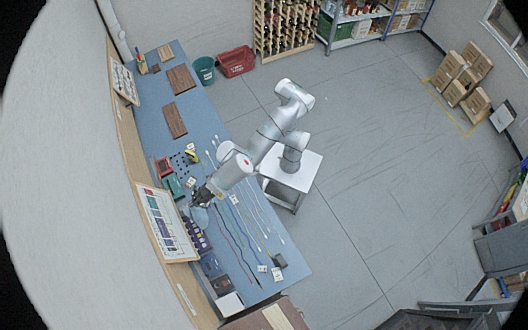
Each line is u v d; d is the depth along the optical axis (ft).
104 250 1.949
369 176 8.565
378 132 9.330
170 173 5.495
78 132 2.404
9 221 0.763
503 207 6.931
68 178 1.820
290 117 3.764
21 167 1.071
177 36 7.995
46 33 1.728
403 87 10.460
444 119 9.886
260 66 10.446
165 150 5.773
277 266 4.835
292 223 7.827
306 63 10.641
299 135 4.934
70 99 2.369
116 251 2.198
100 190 2.511
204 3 7.349
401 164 8.812
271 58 10.445
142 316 1.890
